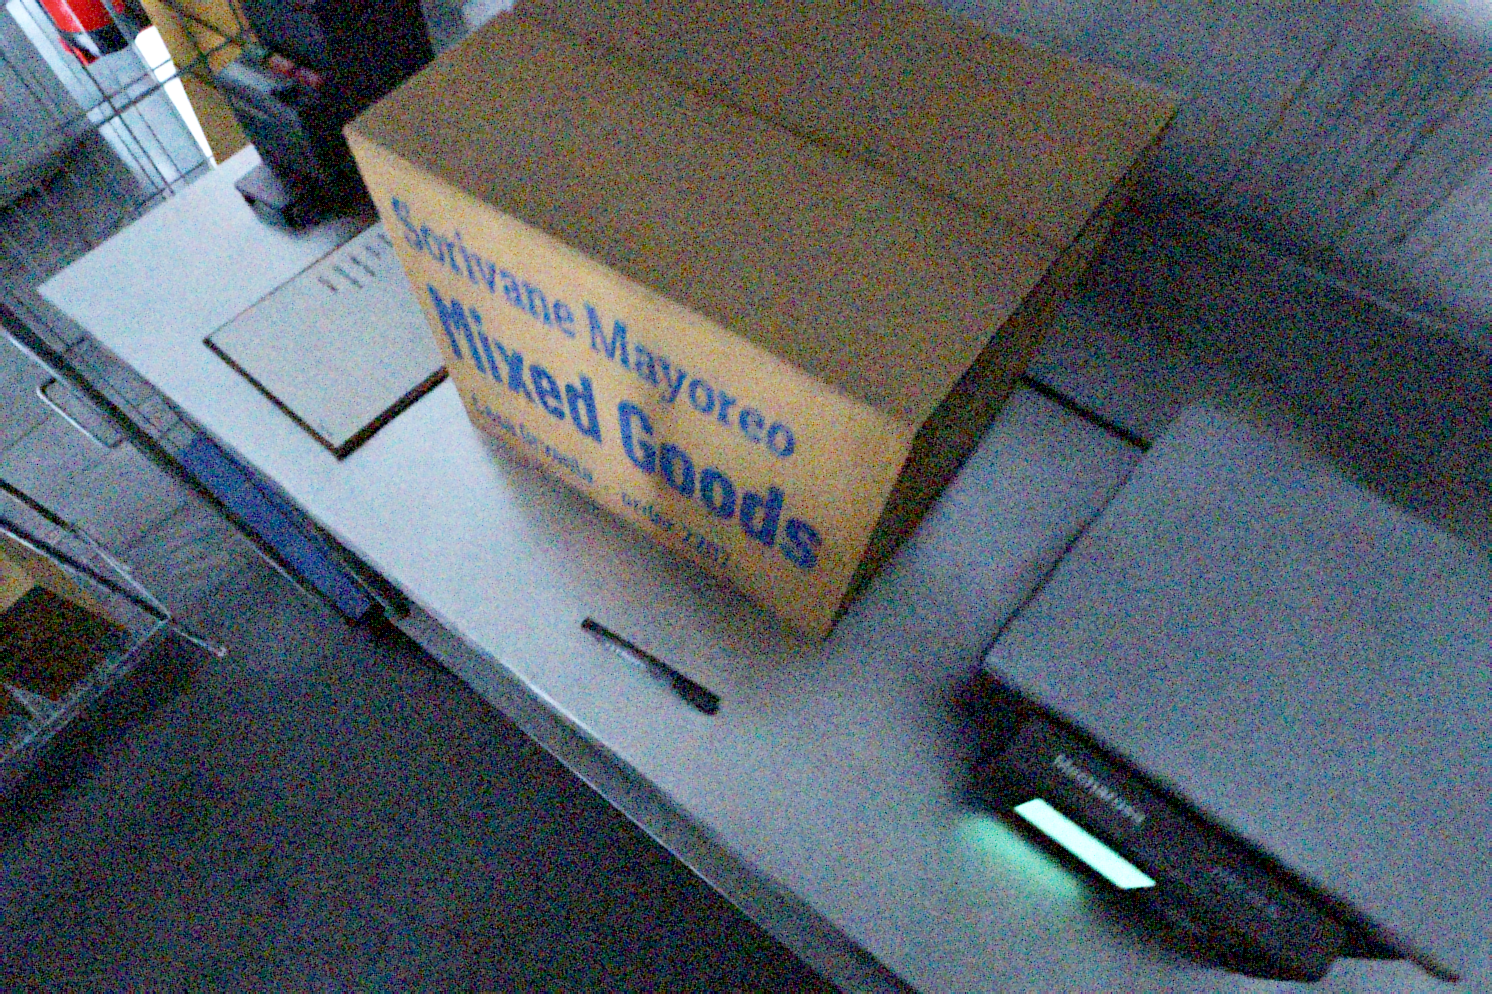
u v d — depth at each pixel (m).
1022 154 0.310
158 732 1.432
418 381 0.540
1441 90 0.371
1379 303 0.439
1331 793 0.344
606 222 0.304
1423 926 0.322
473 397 0.487
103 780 1.400
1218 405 0.512
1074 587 0.388
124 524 1.615
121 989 1.260
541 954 1.256
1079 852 0.382
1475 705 0.357
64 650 1.217
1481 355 0.426
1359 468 0.489
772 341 0.277
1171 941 0.387
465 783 1.372
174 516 1.618
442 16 0.716
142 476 1.662
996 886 0.400
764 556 0.407
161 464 0.853
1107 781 0.360
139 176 2.045
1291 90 0.406
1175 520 0.401
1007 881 0.401
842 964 0.998
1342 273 0.446
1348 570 0.386
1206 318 0.506
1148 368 0.526
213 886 1.319
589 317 0.329
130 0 1.214
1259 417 0.507
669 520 0.447
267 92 0.558
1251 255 0.462
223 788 1.385
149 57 1.335
